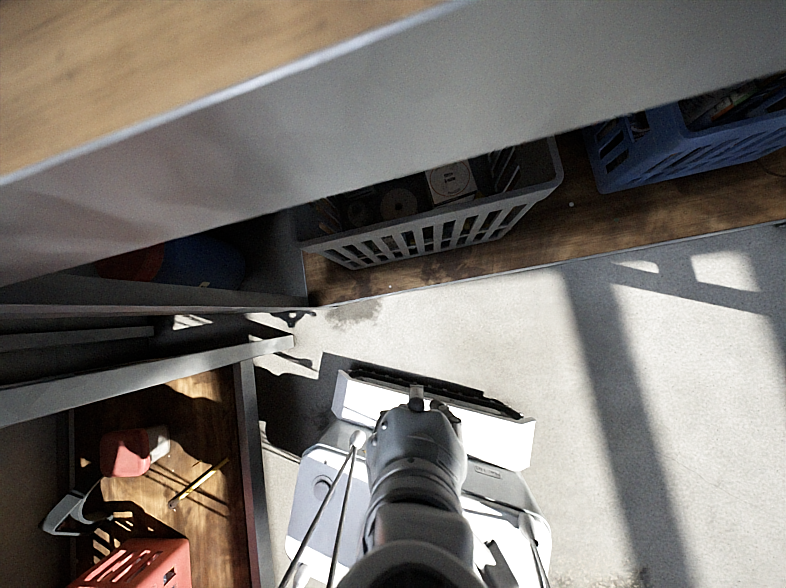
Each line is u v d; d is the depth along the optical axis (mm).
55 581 562
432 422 175
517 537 358
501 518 364
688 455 516
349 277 573
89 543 563
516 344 599
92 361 687
